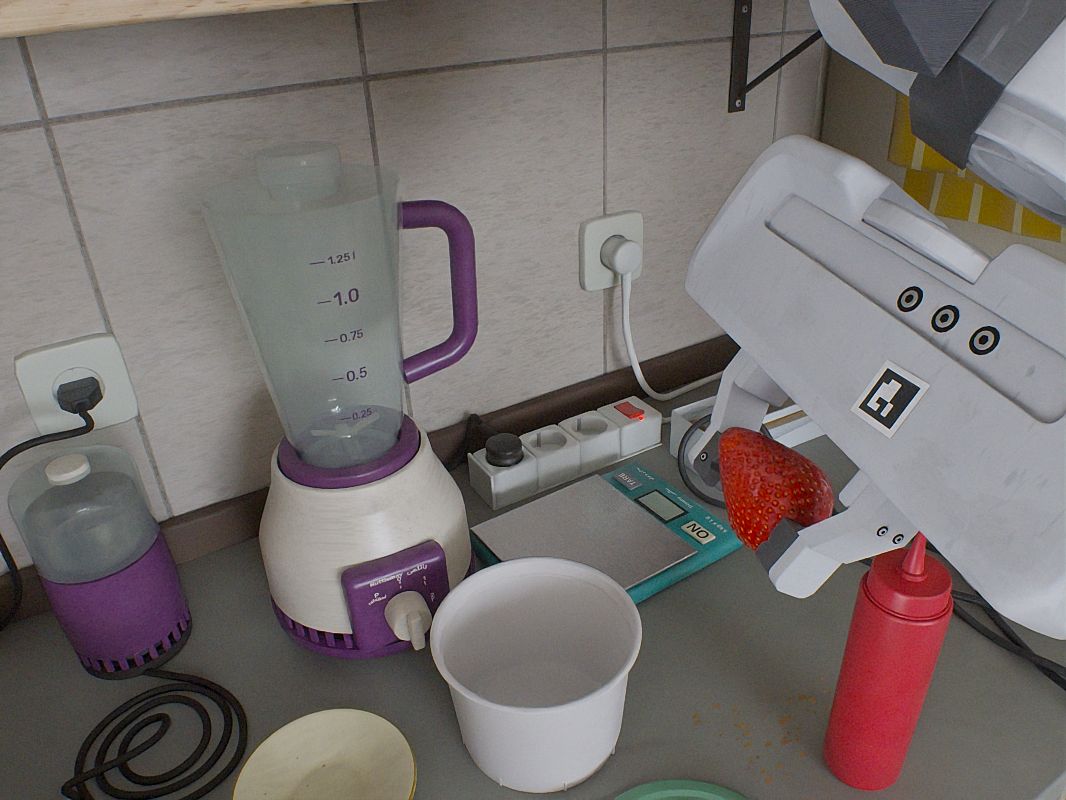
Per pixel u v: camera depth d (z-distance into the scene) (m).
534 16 0.731
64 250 0.607
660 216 0.909
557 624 0.606
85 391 0.628
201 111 0.618
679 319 0.993
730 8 0.841
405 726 0.580
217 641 0.662
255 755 0.540
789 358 0.257
